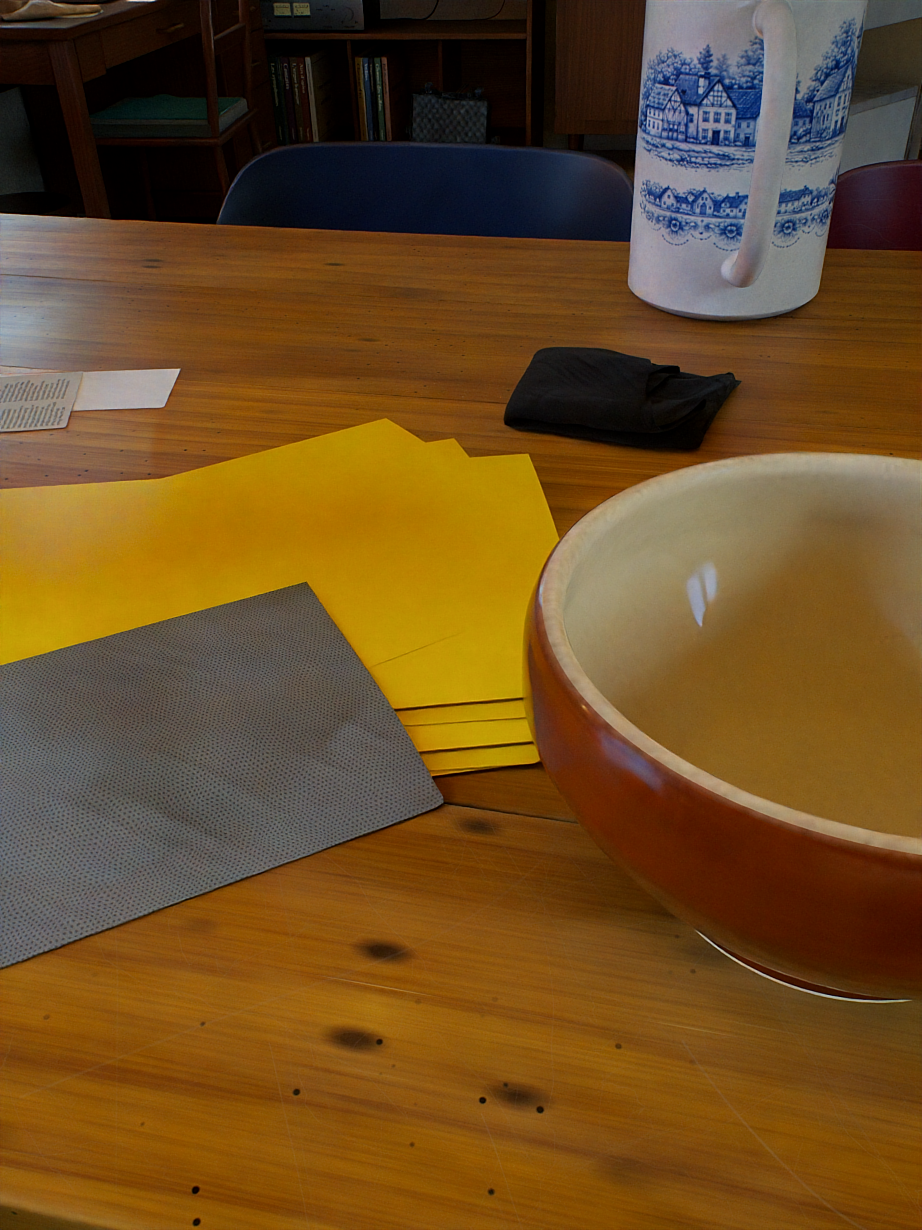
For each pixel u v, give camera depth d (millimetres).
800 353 784
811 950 274
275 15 4173
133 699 464
